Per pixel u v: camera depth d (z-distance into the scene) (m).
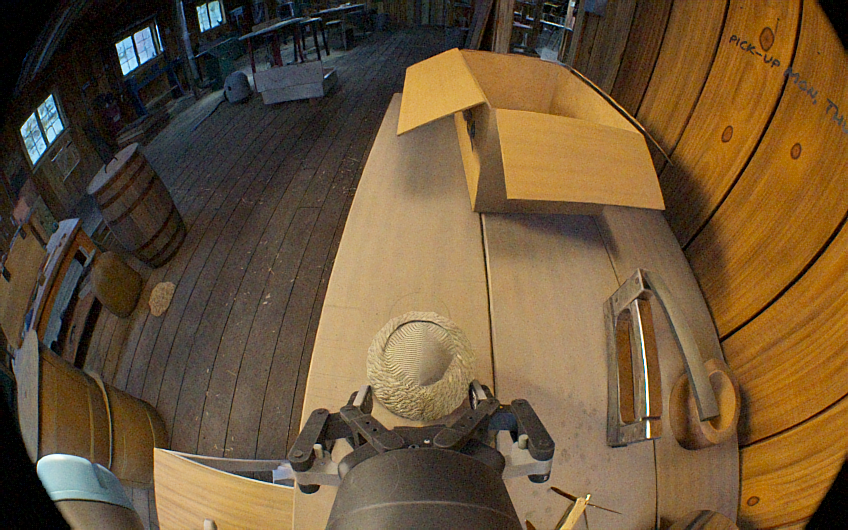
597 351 0.282
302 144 2.053
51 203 1.189
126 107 2.594
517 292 0.329
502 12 1.812
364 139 2.079
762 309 0.213
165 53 3.005
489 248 0.368
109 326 0.939
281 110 2.534
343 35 3.977
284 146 2.047
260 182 1.755
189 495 0.222
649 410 0.176
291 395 0.957
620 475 0.192
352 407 0.166
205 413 0.833
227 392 0.915
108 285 0.835
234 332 1.091
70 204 1.688
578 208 0.406
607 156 0.272
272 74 2.215
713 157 0.307
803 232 0.133
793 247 0.154
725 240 0.296
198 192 1.707
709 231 0.334
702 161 0.336
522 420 0.142
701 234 0.355
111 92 1.894
